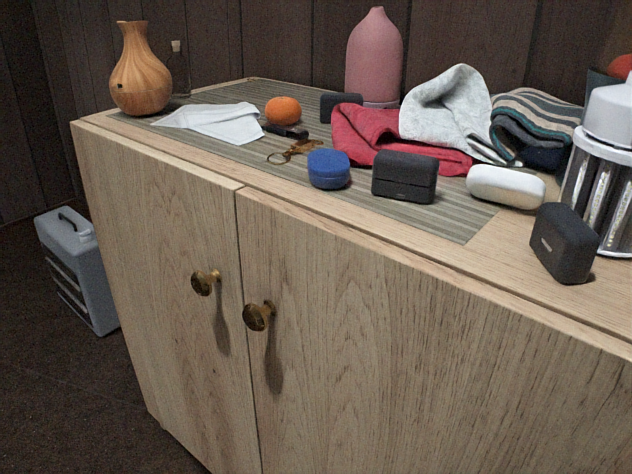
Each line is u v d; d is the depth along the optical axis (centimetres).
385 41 62.8
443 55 69.9
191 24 105.8
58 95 177.2
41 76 176.3
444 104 58.9
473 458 39.2
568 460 32.4
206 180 49.1
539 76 61.7
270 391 58.9
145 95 65.6
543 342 30.2
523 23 60.1
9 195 182.9
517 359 32.1
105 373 126.5
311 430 56.2
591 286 32.8
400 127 52.7
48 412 113.2
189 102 76.9
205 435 84.6
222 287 56.0
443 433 40.5
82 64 152.0
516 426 34.5
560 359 29.7
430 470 43.9
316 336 47.2
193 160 53.3
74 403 116.5
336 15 79.4
